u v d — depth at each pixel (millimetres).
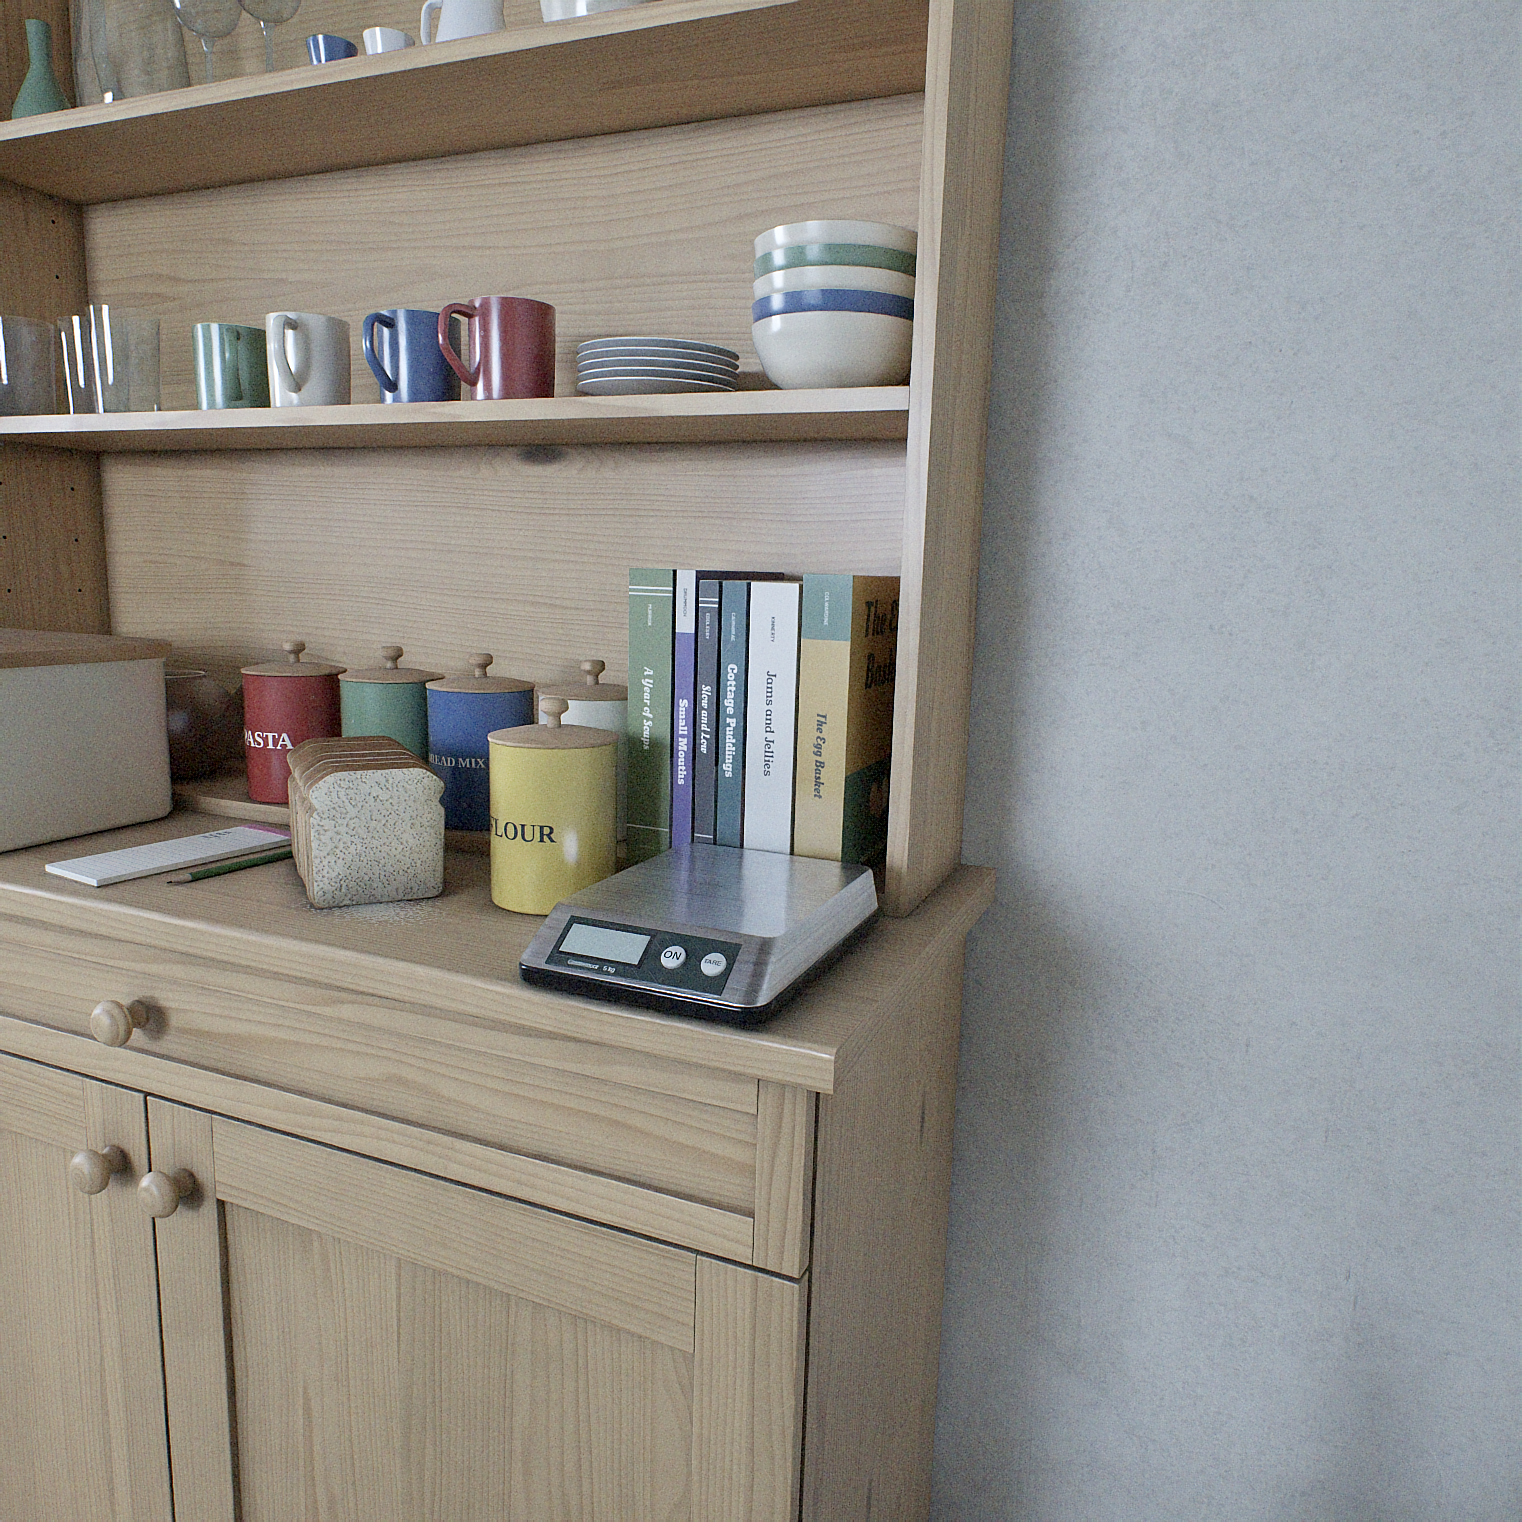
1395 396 923
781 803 929
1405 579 939
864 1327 889
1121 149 975
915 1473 1132
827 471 1091
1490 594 918
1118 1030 1088
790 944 722
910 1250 1015
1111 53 968
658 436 1094
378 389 1282
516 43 948
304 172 1268
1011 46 978
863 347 913
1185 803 1033
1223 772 1017
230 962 853
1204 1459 1117
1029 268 1019
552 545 1223
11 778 1029
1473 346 898
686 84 1005
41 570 1414
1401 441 926
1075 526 1036
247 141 1178
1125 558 1023
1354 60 901
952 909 952
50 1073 1005
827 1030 693
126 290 1409
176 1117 947
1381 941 987
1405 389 920
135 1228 989
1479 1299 998
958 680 1020
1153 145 965
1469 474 911
